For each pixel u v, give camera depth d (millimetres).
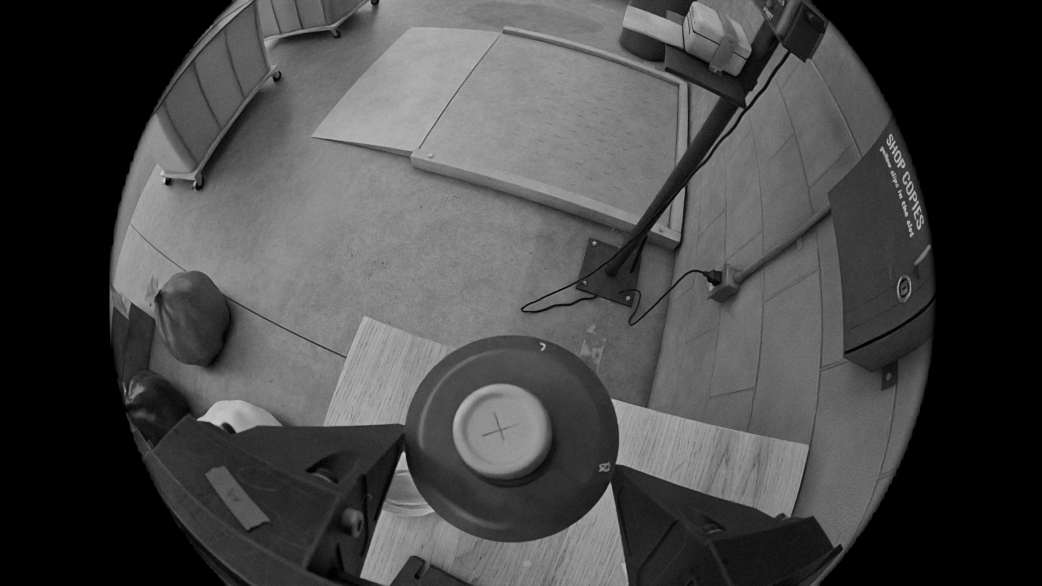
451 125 1531
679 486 102
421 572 328
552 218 1463
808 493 383
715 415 797
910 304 212
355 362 403
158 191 1349
